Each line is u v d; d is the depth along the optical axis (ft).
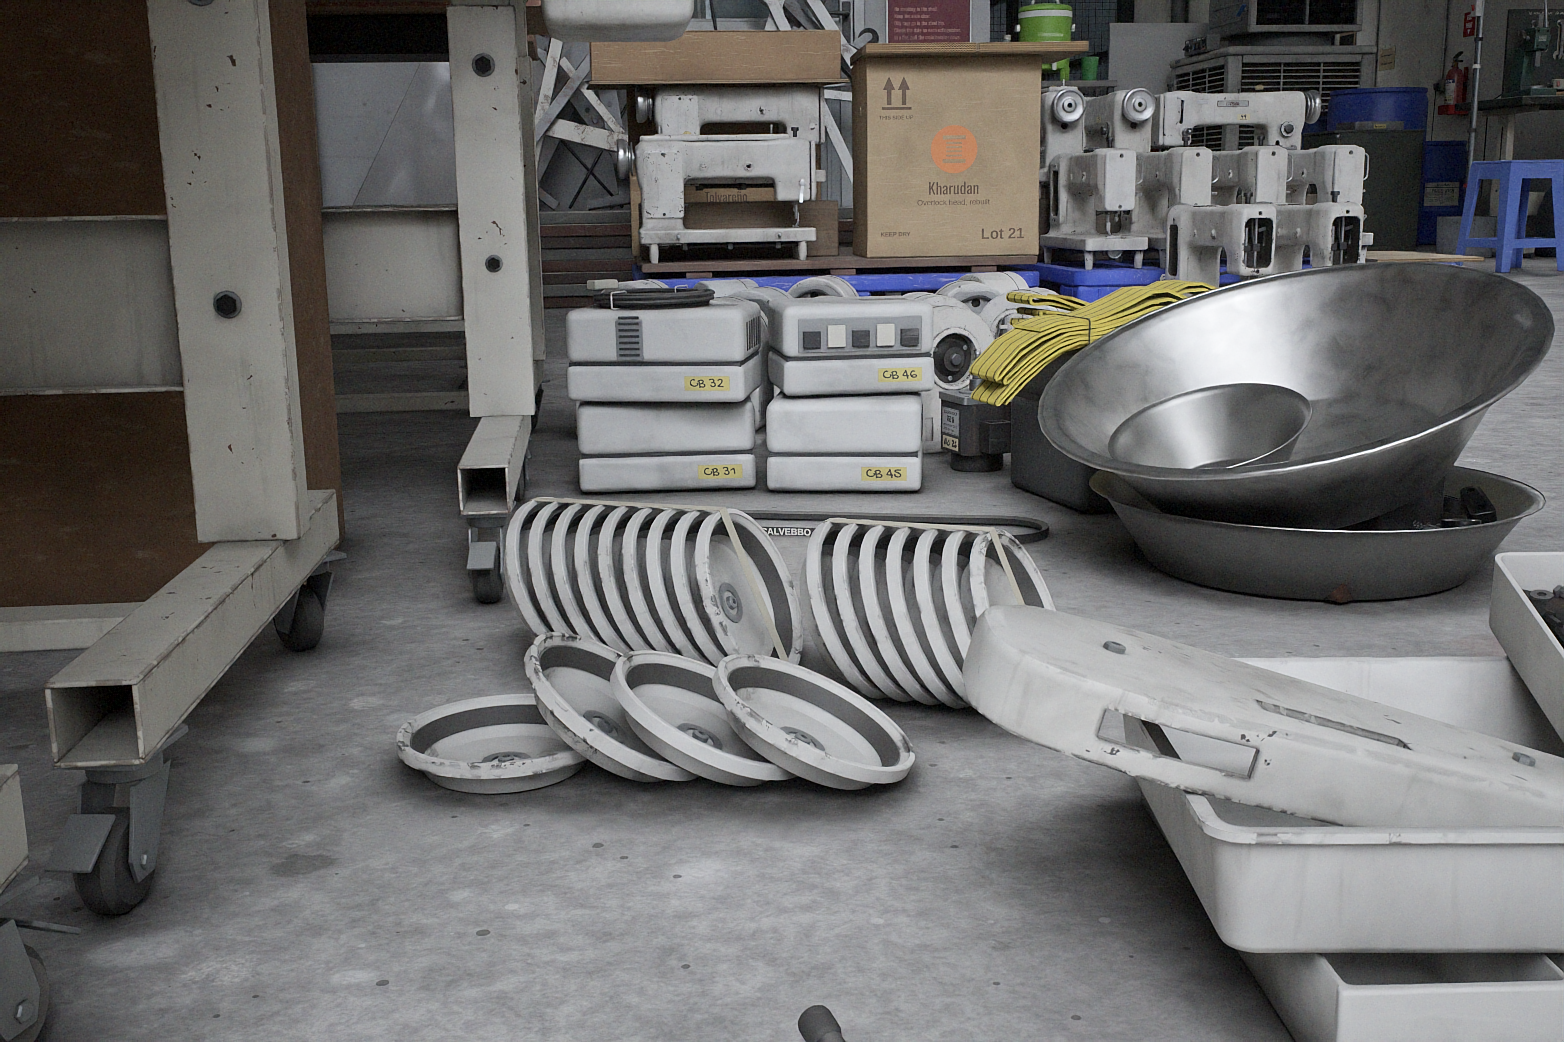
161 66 3.335
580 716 3.027
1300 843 1.969
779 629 3.989
